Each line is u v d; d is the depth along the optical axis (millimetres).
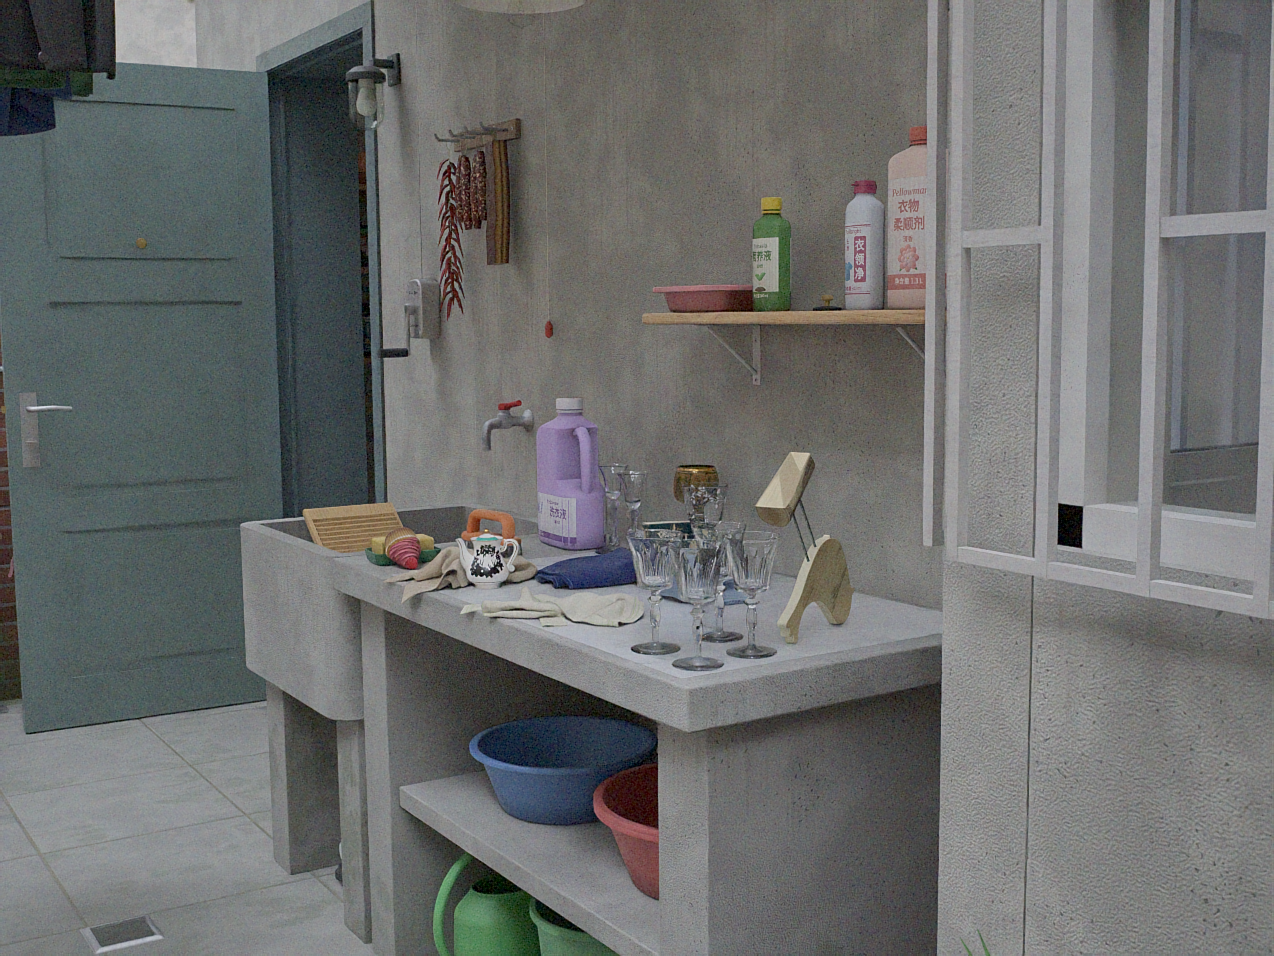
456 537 3552
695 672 1860
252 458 4722
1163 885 1273
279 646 3082
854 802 1996
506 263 3320
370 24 3919
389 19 3837
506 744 2732
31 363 4348
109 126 4402
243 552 3247
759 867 1914
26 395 4344
